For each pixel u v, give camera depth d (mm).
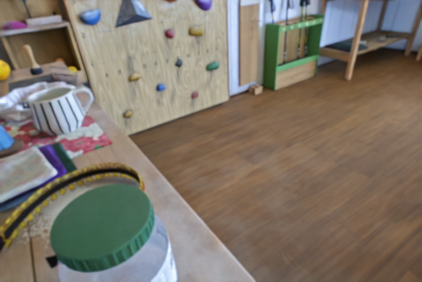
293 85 2992
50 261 261
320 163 1783
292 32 2913
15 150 469
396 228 1310
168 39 2092
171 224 314
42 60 1756
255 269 1186
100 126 545
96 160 440
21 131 545
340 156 1830
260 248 1274
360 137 2008
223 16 2274
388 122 2161
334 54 3033
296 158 1849
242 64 2701
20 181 378
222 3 2218
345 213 1412
